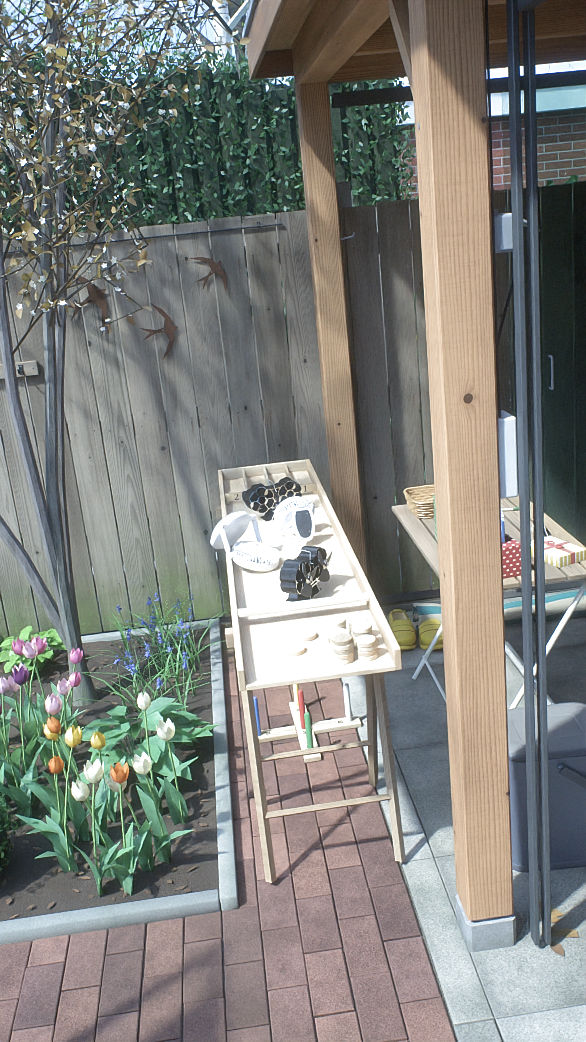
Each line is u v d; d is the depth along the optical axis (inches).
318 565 113.58
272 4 108.50
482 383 79.10
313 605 106.55
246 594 116.02
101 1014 93.40
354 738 137.15
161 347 164.12
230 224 159.29
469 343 77.99
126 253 159.01
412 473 175.58
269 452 171.63
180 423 168.37
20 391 163.92
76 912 105.40
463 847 93.21
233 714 147.13
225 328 164.27
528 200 74.32
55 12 114.16
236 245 160.38
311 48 128.76
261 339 165.50
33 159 117.22
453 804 95.54
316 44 123.86
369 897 105.49
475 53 71.49
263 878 110.22
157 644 166.26
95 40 119.02
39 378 163.59
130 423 167.49
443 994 92.24
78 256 158.35
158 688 156.11
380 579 181.20
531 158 72.74
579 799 103.78
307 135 150.12
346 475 167.35
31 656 133.53
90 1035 91.12
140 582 176.43
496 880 94.24
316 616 107.76
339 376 162.02
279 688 153.82
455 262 75.93
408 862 110.38
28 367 162.05
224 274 161.21
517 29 69.91
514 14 69.59
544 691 86.70
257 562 123.70
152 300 161.64
